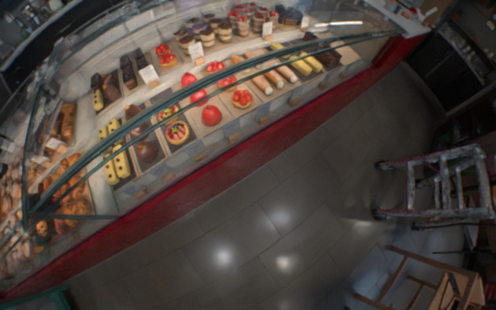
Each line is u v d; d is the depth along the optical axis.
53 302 0.411
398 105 1.331
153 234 0.849
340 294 0.719
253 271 0.809
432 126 1.271
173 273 0.784
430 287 0.428
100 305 0.609
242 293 0.754
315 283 0.766
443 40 0.936
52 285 0.452
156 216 0.485
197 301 0.721
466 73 0.815
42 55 0.749
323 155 1.081
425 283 0.490
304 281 0.776
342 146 1.110
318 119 0.773
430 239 0.780
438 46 1.069
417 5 1.102
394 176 1.023
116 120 0.440
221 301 0.729
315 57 0.586
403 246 0.799
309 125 0.752
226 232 0.895
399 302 0.607
